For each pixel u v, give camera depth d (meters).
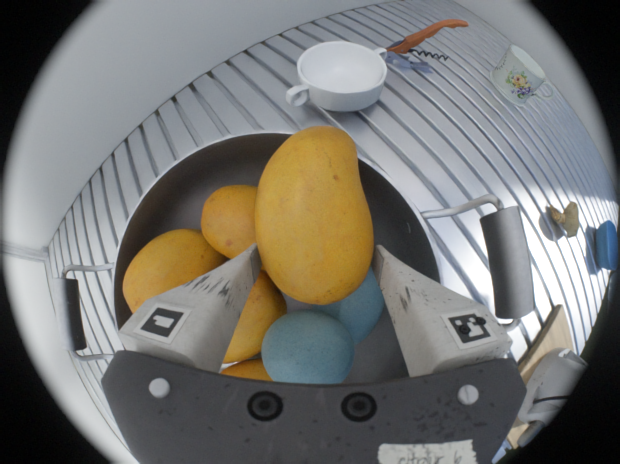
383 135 0.254
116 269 0.143
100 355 0.113
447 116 0.258
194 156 0.163
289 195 0.109
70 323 0.092
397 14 0.323
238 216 0.155
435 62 0.280
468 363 0.054
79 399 0.154
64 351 0.193
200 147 0.159
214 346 0.071
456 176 0.234
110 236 0.244
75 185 0.251
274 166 0.115
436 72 0.280
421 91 0.267
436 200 0.228
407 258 0.172
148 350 0.057
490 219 0.094
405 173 0.237
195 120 0.274
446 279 0.209
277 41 0.306
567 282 0.185
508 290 0.083
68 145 0.194
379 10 0.327
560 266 0.193
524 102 0.249
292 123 0.274
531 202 0.219
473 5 0.322
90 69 0.146
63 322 0.087
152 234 0.182
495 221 0.091
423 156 0.241
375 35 0.300
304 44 0.299
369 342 0.188
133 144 0.277
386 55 0.244
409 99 0.261
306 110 0.264
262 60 0.295
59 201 0.235
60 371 0.154
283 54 0.300
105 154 0.270
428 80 0.274
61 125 0.162
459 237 0.218
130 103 0.242
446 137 0.248
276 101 0.270
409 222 0.150
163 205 0.179
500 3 0.241
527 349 0.174
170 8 0.162
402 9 0.330
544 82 0.185
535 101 0.263
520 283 0.078
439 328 0.065
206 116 0.274
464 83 0.268
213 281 0.095
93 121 0.209
